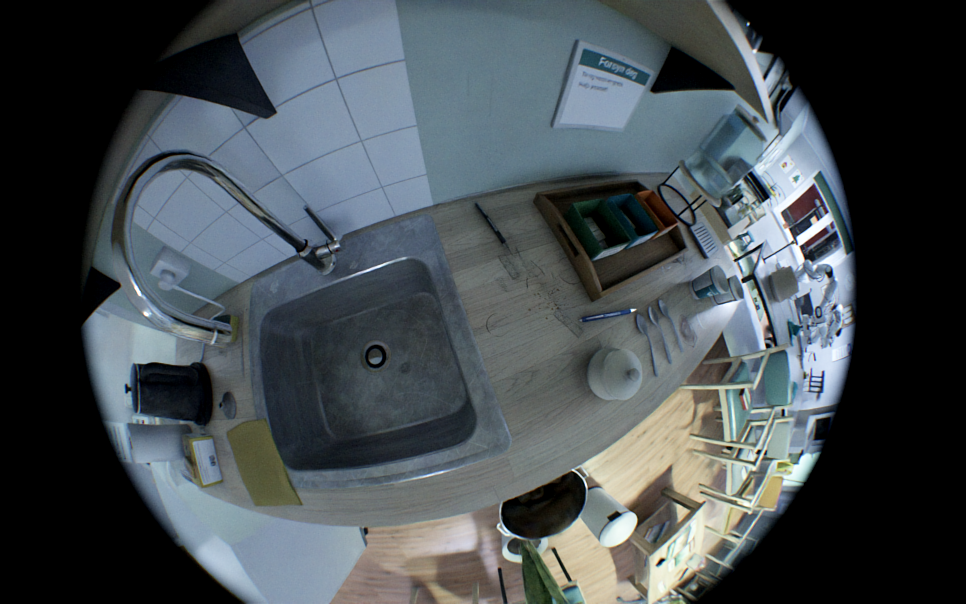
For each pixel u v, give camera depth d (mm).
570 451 254
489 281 362
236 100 74
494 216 418
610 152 416
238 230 245
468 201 433
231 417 229
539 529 546
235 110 100
